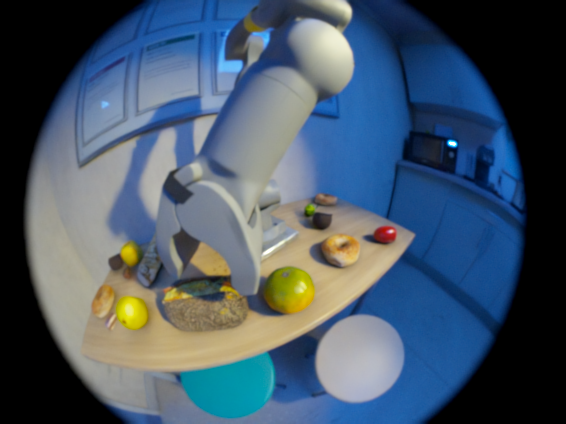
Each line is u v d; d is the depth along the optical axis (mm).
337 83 73
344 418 194
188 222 92
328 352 310
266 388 228
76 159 155
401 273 949
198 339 159
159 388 278
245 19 79
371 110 616
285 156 539
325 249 292
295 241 373
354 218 449
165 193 83
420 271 889
